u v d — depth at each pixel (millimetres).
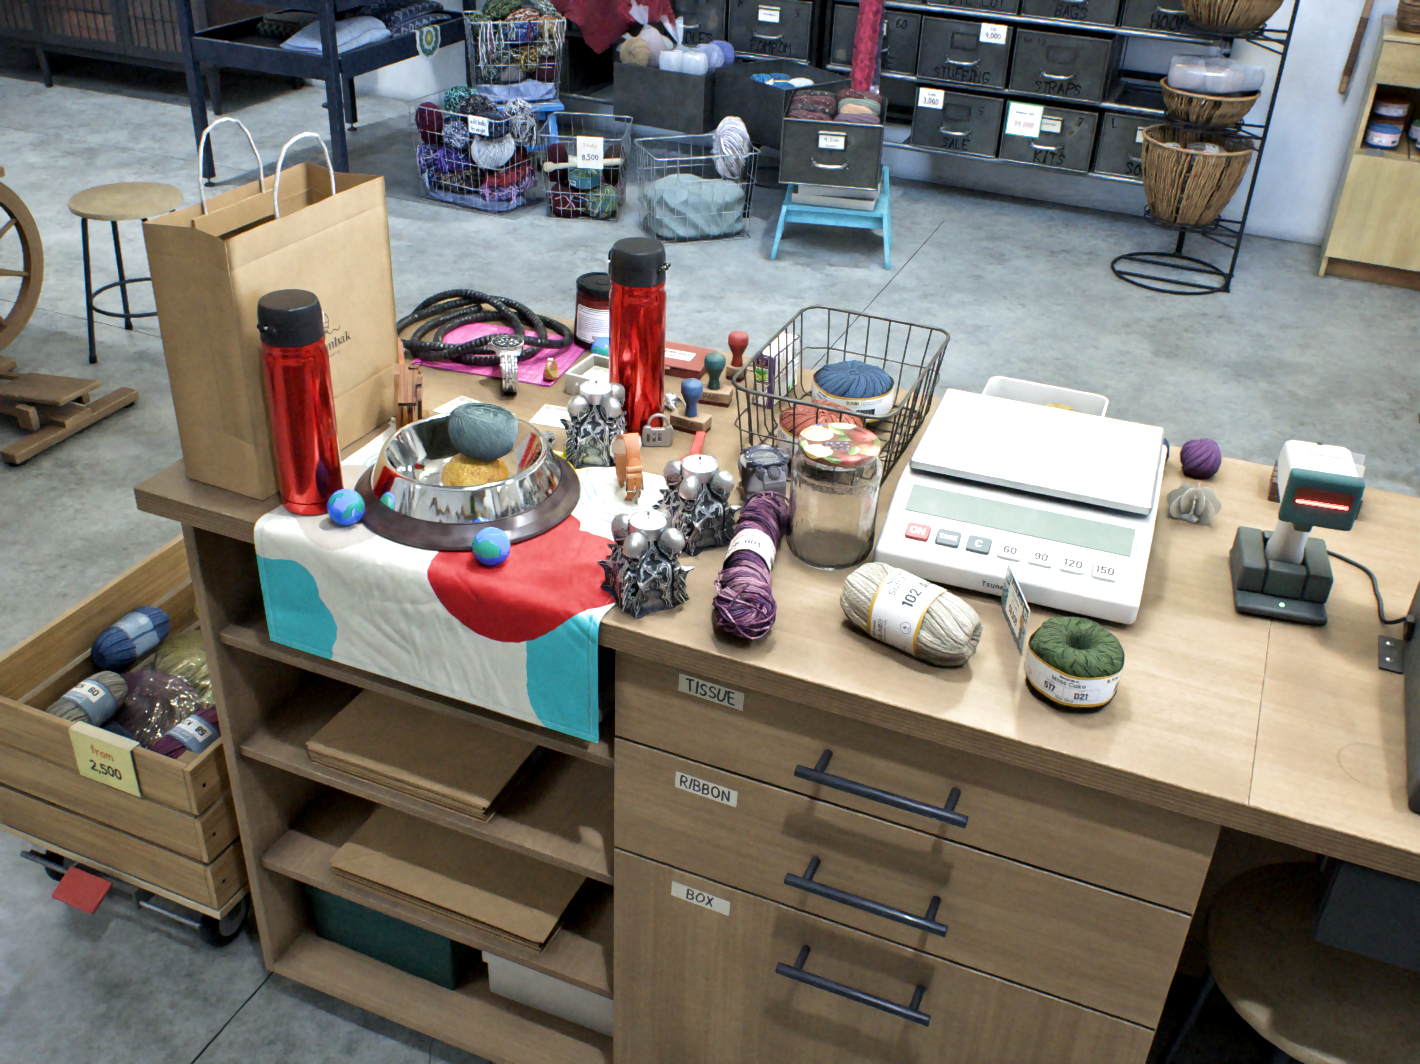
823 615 1366
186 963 2080
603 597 1375
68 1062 1921
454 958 1912
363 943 1975
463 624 1409
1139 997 1325
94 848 2041
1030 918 1332
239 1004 2020
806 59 5245
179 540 2341
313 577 1466
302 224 1455
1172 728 1234
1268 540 1427
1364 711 1266
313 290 1498
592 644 1352
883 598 1301
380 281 1604
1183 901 1250
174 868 1977
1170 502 1573
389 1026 1998
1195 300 4660
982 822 1299
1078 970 1340
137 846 1989
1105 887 1284
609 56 5964
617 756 1453
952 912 1369
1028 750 1213
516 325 1924
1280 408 3945
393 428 1669
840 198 4704
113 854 2027
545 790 1715
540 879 1808
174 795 1887
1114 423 1566
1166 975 1299
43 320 4131
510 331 1936
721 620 1299
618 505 1533
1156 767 1187
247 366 1432
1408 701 1255
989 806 1287
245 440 1483
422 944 1914
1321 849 1143
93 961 2075
